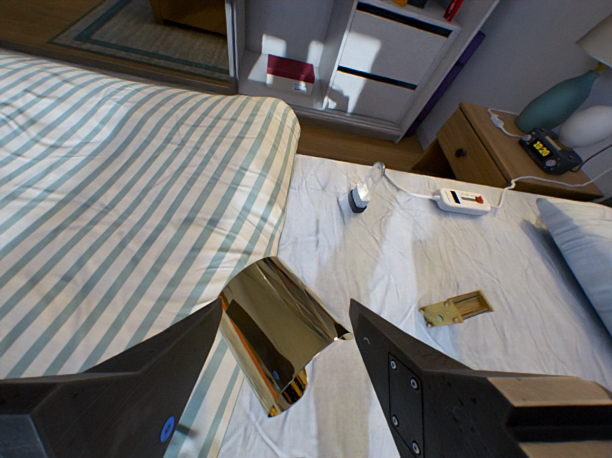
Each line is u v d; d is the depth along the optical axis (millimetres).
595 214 422
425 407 65
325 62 1469
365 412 263
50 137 283
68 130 292
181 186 277
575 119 648
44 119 290
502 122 804
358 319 107
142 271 223
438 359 71
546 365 341
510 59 1079
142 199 266
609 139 739
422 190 491
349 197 417
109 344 187
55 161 271
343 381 274
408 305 345
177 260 233
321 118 1396
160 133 310
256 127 343
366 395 272
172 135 312
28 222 230
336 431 248
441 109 1487
